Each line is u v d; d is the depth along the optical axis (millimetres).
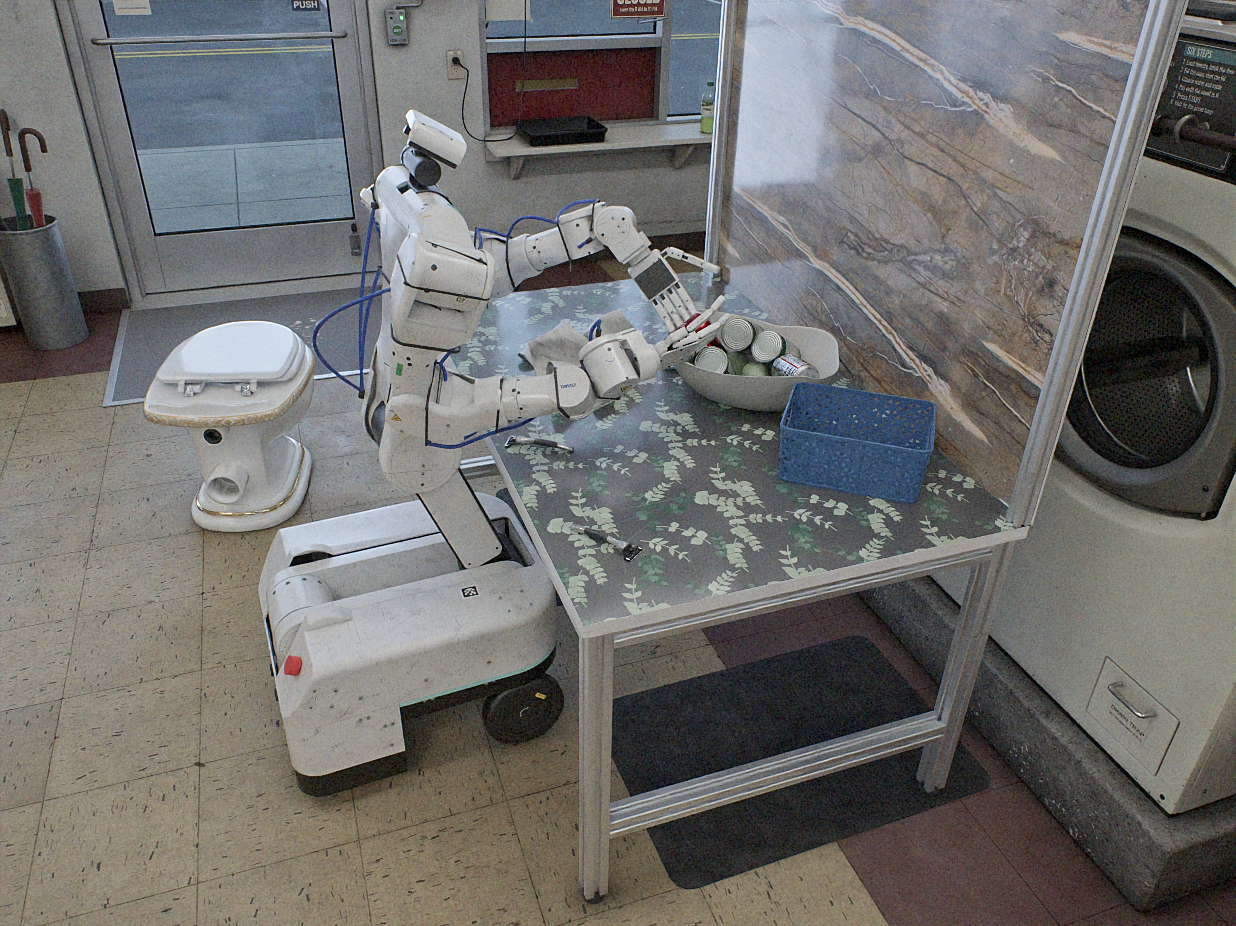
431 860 1907
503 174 4474
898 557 1617
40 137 3436
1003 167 1616
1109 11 1371
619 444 1909
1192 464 1618
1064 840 1974
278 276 4503
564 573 1556
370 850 1924
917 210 1847
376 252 4600
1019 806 2044
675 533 1656
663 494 1759
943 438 1885
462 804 2023
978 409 1774
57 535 2801
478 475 2768
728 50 2428
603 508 1717
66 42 3727
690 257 2036
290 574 2068
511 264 2103
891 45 1840
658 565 1579
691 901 1842
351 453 3220
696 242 4981
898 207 1901
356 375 3713
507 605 1990
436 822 1983
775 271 2410
